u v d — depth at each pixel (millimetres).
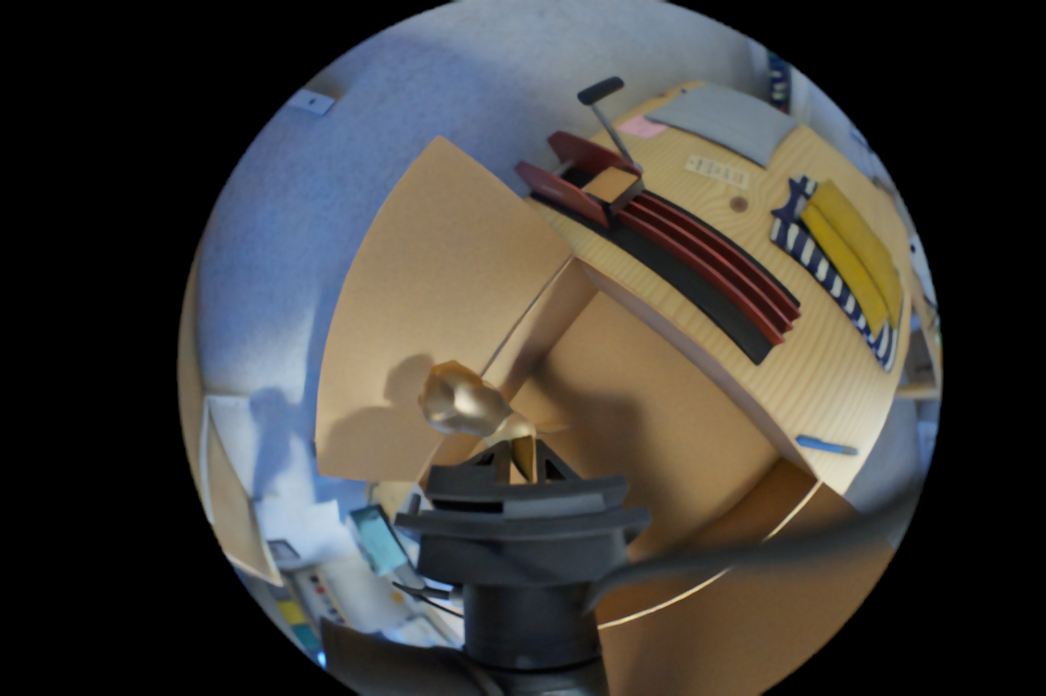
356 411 146
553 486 87
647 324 216
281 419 206
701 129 179
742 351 176
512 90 145
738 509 154
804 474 101
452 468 91
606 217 236
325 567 610
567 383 253
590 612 56
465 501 82
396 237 99
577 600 58
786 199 143
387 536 399
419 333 147
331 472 156
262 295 106
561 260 175
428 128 140
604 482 89
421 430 204
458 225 117
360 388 139
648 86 193
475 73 99
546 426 168
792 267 152
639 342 223
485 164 230
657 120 211
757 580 70
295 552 311
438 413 118
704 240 182
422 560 57
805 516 74
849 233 76
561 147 222
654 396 213
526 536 69
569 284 200
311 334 206
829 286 119
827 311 131
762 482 150
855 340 109
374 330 124
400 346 143
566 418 250
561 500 84
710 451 184
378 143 115
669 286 216
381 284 110
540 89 159
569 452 245
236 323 77
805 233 131
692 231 186
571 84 164
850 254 85
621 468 220
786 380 157
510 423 147
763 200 161
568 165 249
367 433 165
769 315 154
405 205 90
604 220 218
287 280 134
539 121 209
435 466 91
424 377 172
